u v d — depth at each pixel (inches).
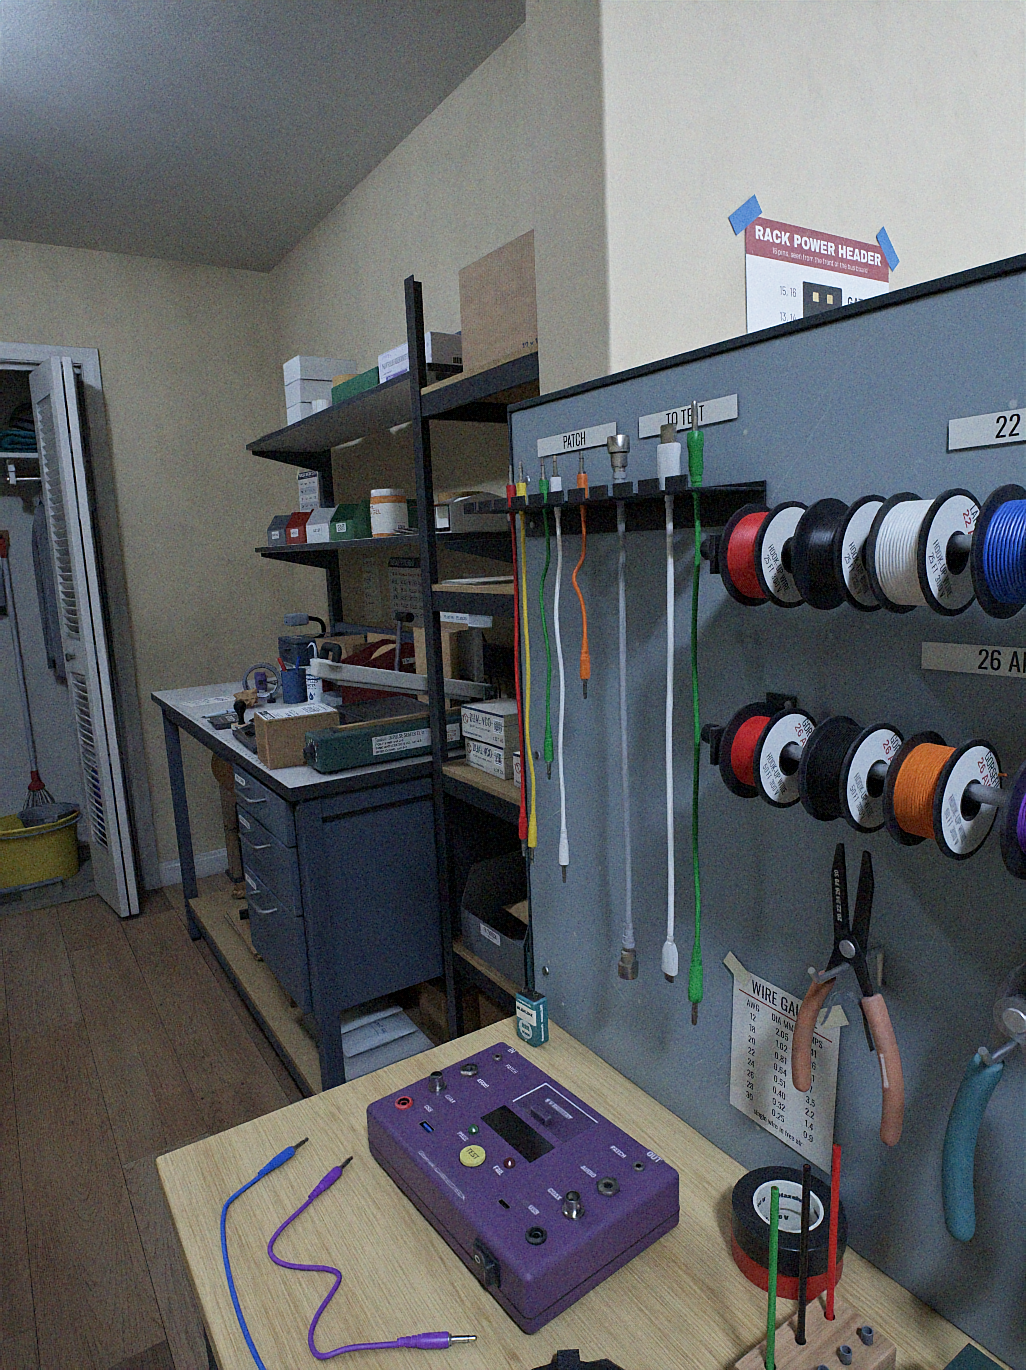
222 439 129.25
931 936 17.36
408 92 79.85
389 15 67.86
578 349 26.96
